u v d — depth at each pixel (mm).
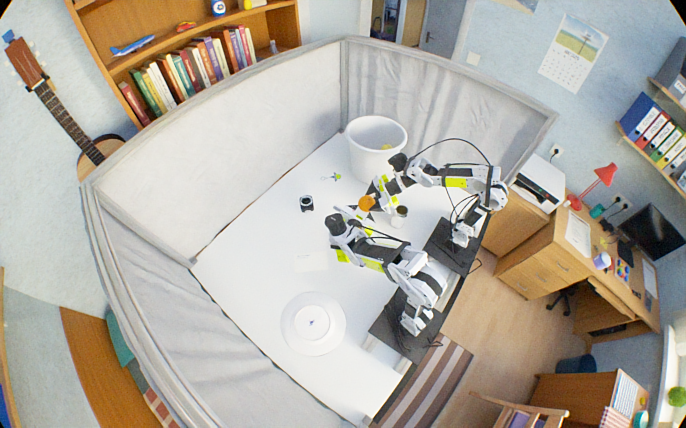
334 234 704
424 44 2252
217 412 263
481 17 924
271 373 632
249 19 882
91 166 604
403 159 761
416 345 739
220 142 796
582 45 635
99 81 534
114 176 501
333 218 703
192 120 644
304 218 1098
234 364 483
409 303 566
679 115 374
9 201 371
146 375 209
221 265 963
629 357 738
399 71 938
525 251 1301
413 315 585
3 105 233
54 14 236
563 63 782
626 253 902
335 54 995
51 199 554
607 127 792
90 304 904
